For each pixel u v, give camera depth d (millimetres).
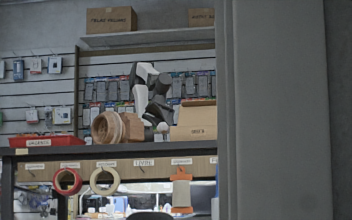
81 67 6923
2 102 6933
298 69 469
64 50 6912
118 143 3385
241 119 474
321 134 460
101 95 6818
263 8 480
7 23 7144
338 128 473
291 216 455
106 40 6764
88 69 6908
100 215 6498
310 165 458
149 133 3747
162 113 3460
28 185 6778
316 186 456
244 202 465
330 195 454
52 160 3258
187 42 6810
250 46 479
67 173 3213
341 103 475
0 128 6895
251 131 470
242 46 481
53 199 6699
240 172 469
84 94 6876
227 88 489
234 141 483
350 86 476
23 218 6718
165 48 6814
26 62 6957
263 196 462
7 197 3258
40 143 3312
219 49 540
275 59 473
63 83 6861
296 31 473
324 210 452
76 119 6817
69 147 3218
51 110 6838
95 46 6932
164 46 6818
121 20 6658
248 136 470
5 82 6961
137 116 3412
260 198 462
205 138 3195
